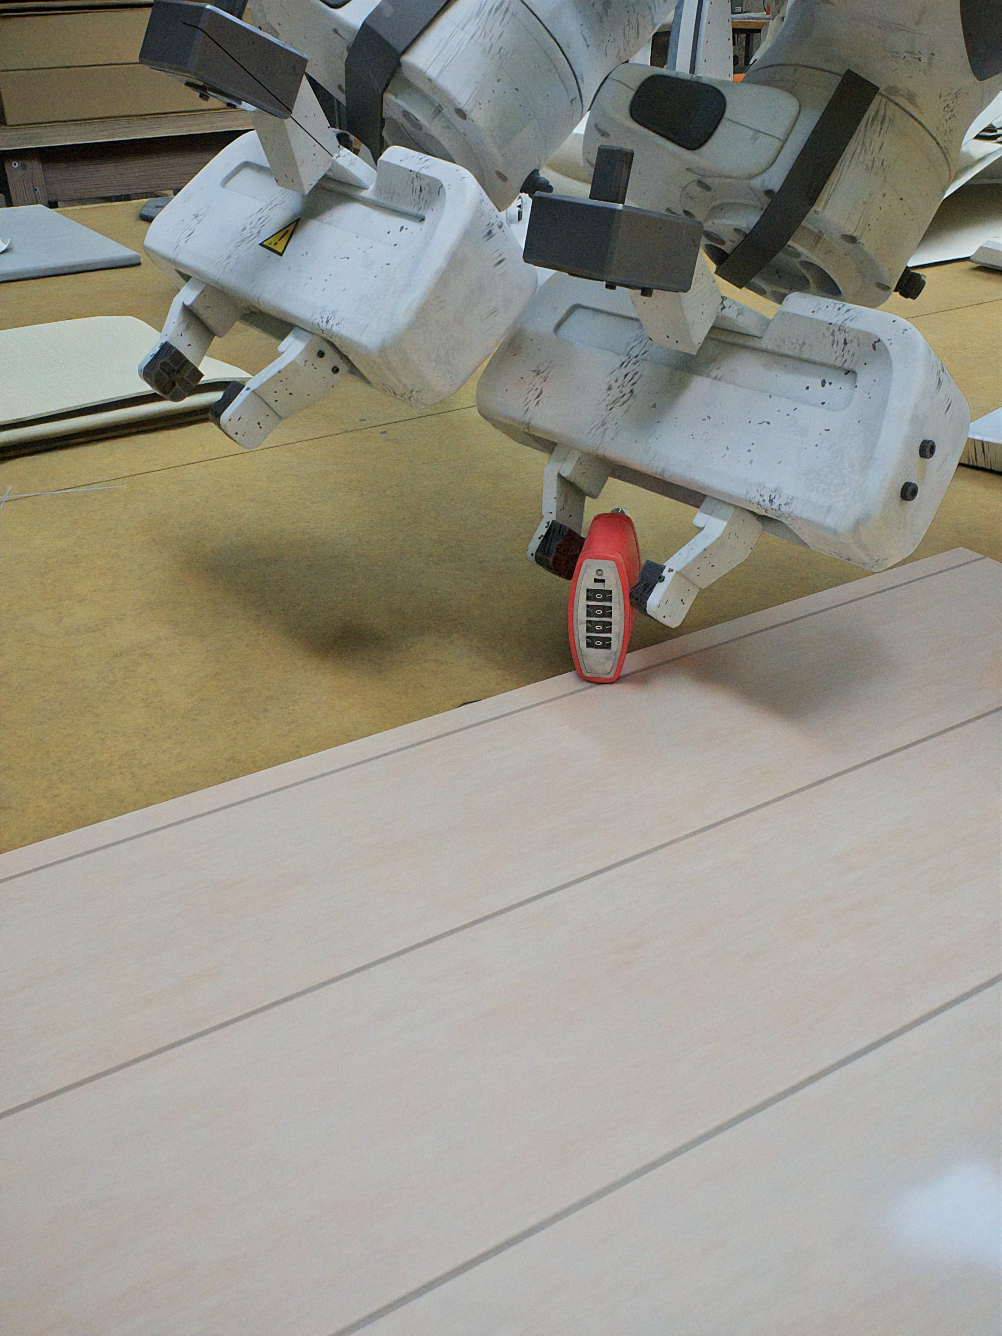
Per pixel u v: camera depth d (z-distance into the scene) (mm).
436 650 516
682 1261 263
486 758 436
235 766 443
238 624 542
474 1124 297
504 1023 325
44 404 757
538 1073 310
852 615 524
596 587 462
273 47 440
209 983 342
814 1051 313
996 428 683
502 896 370
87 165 2590
